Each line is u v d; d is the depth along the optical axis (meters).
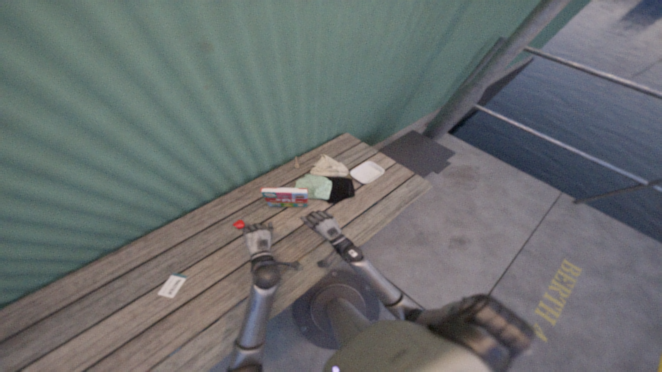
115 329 0.678
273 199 0.855
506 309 0.390
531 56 3.405
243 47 0.510
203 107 0.576
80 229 0.645
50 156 0.456
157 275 0.771
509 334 0.355
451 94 2.211
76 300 0.719
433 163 1.380
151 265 0.788
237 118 0.682
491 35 1.525
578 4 2.524
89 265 0.772
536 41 2.726
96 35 0.353
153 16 0.373
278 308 0.744
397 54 0.973
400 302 0.664
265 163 1.006
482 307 0.387
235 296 0.754
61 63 0.354
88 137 0.472
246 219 0.915
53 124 0.414
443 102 2.262
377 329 0.496
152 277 0.766
